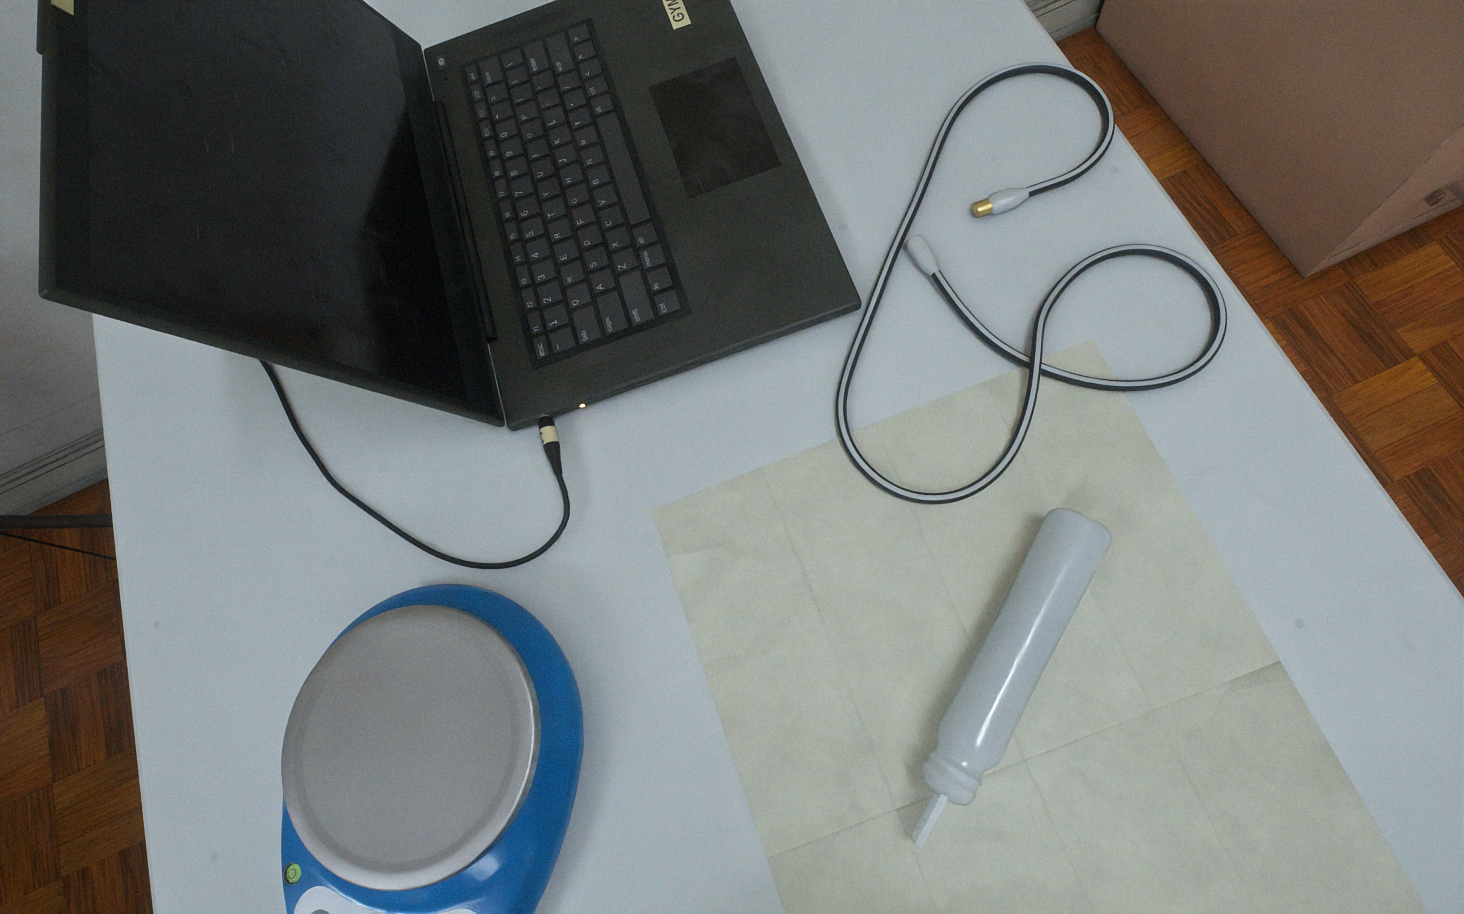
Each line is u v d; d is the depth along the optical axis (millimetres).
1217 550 426
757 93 548
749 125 540
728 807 420
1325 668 401
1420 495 1101
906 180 527
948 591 439
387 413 526
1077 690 414
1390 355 1168
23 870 1210
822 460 473
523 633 432
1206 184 1299
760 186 523
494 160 560
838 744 422
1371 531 418
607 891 415
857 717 425
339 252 426
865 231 519
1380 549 415
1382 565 412
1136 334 471
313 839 396
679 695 442
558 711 418
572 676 431
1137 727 404
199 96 388
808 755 422
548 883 420
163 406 554
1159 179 1314
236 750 467
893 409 478
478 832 386
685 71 564
